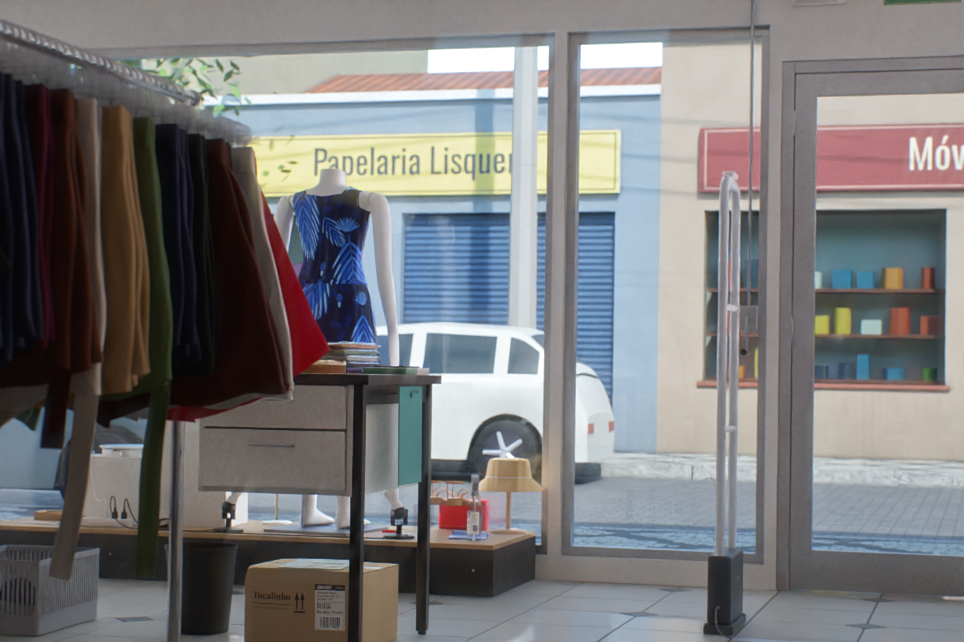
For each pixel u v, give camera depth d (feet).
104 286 8.997
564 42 25.613
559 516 25.429
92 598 20.673
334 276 24.835
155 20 27.281
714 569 20.368
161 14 27.258
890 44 24.430
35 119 8.320
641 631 20.455
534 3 25.744
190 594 19.619
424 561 19.918
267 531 24.727
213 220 10.195
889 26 24.440
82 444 8.906
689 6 25.161
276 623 18.966
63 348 8.424
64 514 8.939
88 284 8.510
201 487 18.254
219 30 27.003
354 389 17.868
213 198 10.200
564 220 25.569
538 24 25.720
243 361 10.117
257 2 26.856
